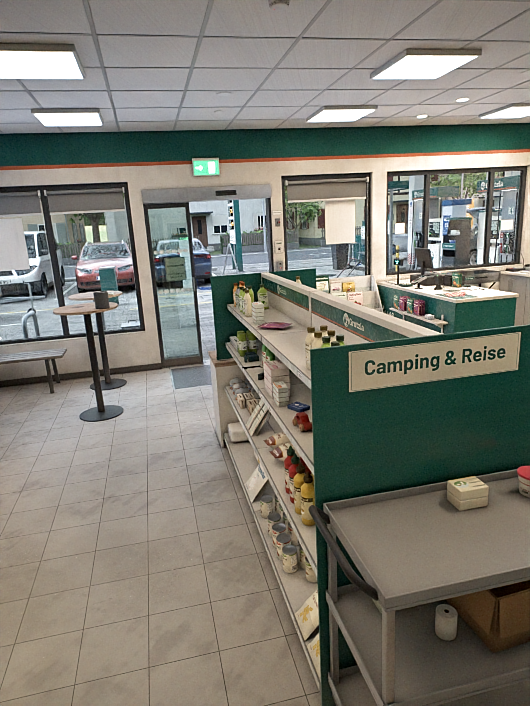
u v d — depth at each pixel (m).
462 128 6.703
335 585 1.660
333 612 1.634
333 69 3.868
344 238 6.805
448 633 1.492
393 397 1.588
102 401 5.048
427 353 1.575
